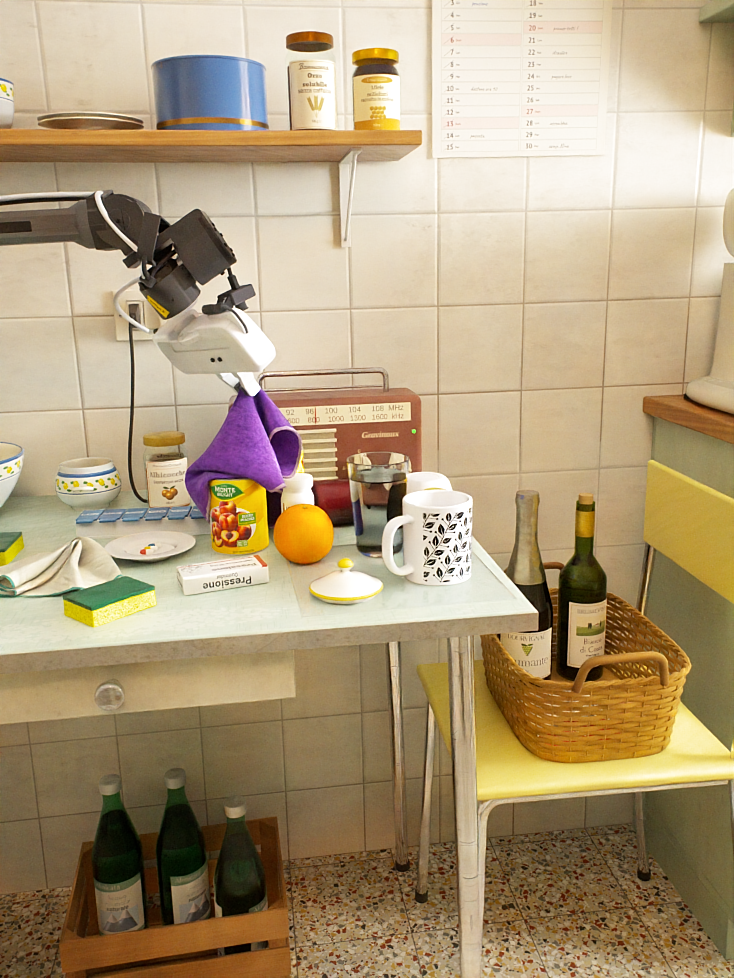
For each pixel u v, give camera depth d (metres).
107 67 1.335
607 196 1.485
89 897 1.547
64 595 0.949
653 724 1.179
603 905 1.583
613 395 1.574
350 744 1.675
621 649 1.407
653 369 1.572
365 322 1.481
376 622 0.916
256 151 1.261
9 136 1.161
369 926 1.544
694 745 1.228
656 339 1.559
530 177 1.460
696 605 1.473
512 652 1.362
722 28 1.445
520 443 1.572
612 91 1.445
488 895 1.612
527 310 1.514
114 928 1.483
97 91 1.341
